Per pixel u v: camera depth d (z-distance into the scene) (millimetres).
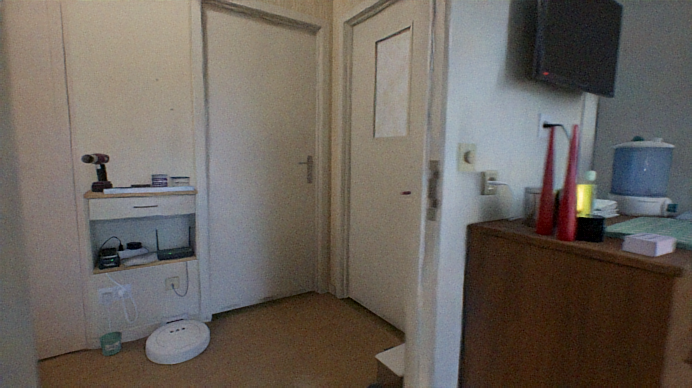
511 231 893
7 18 1530
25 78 1584
